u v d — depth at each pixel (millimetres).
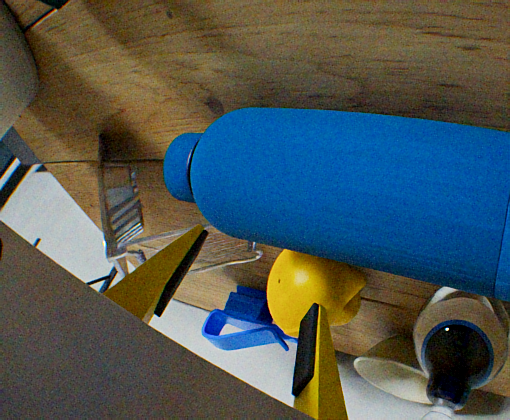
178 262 92
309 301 281
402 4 145
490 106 173
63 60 226
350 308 336
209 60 200
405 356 370
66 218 902
